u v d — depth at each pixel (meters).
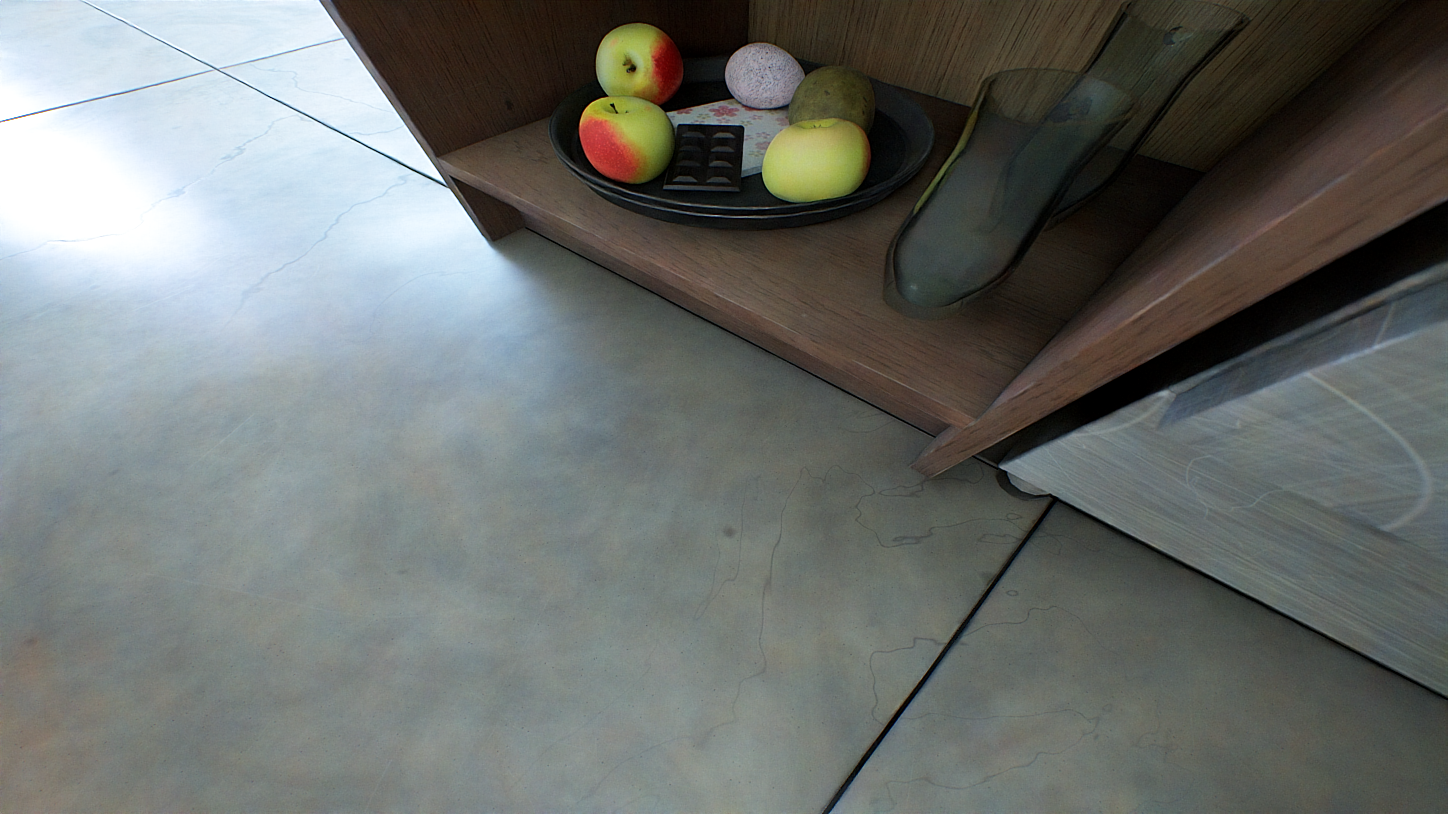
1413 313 0.120
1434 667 0.240
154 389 0.424
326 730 0.285
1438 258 0.126
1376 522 0.161
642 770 0.276
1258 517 0.227
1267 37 0.354
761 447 0.398
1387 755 0.285
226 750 0.279
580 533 0.355
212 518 0.359
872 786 0.274
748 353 0.457
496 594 0.330
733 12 0.546
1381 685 0.305
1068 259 0.366
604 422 0.411
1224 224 0.176
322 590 0.330
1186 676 0.307
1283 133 0.251
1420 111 0.106
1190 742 0.287
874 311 0.331
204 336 0.461
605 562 0.344
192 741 0.282
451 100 0.413
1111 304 0.235
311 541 0.349
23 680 0.298
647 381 0.436
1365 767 0.281
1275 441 0.158
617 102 0.354
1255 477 0.210
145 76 0.775
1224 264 0.143
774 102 0.437
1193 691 0.302
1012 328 0.324
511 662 0.307
